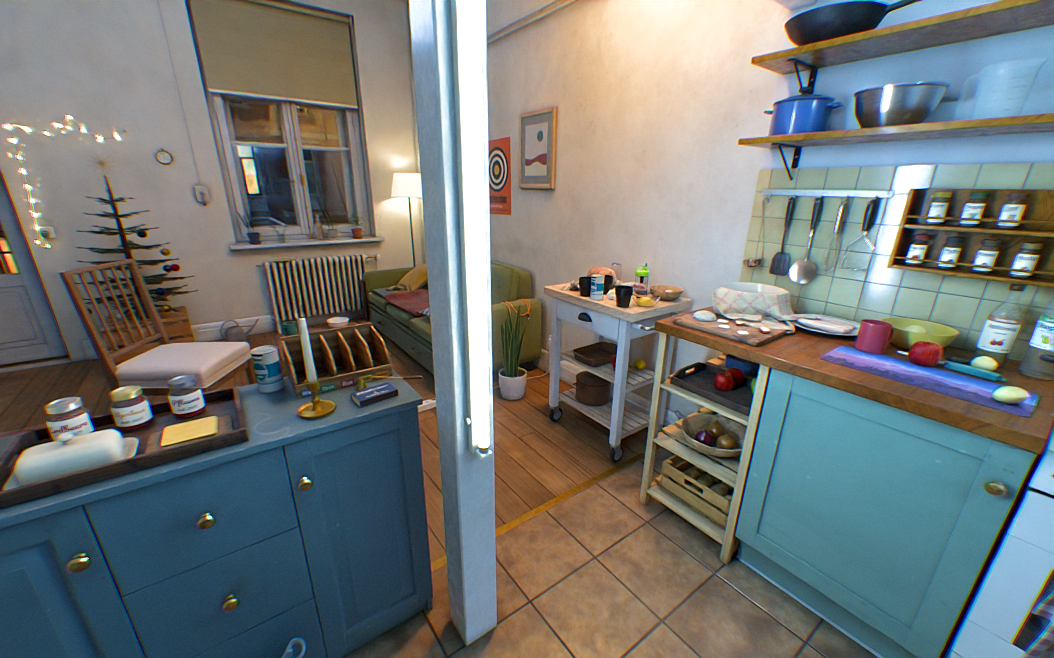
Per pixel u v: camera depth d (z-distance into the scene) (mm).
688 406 2418
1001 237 1328
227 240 3899
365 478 1182
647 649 1378
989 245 1315
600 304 2107
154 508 901
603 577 1631
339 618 1256
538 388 3161
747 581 1624
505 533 1832
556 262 3125
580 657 1352
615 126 2467
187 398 1057
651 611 1505
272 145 4048
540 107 2954
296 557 1123
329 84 4085
